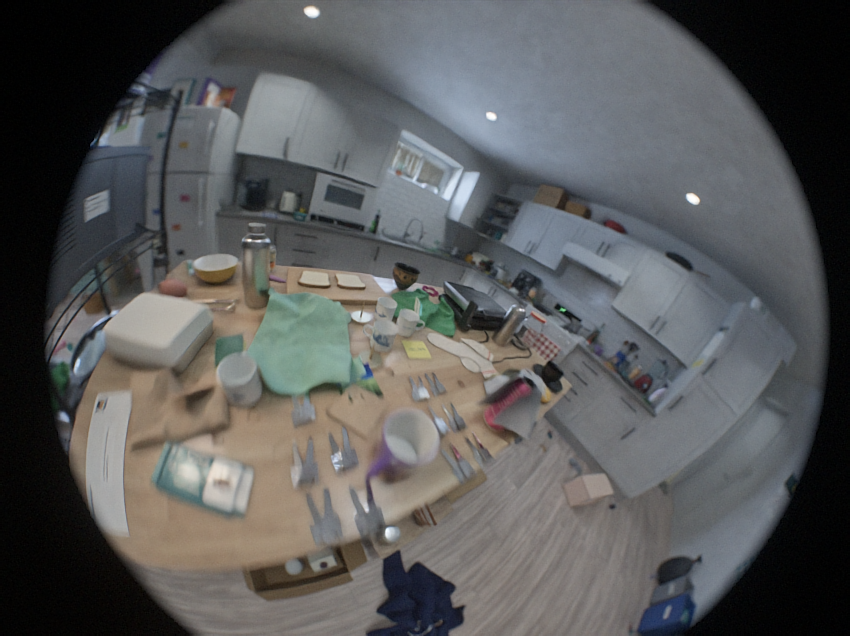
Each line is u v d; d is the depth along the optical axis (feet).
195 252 2.721
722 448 2.971
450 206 8.132
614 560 2.078
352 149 4.265
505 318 2.558
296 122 2.991
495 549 2.398
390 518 0.667
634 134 1.887
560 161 4.655
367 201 4.997
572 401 5.439
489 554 2.300
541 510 3.290
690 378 2.813
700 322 2.940
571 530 2.896
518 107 3.139
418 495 0.805
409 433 0.994
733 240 1.552
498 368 2.150
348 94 3.531
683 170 1.633
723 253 2.155
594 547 2.477
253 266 1.127
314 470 0.690
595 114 2.094
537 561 2.233
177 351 0.572
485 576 1.928
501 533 2.698
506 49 1.490
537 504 3.413
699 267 3.219
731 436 2.735
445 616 1.183
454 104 3.987
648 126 1.460
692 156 1.182
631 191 3.670
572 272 6.964
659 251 4.283
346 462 0.783
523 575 1.973
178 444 0.394
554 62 1.377
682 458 2.540
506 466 4.144
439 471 0.958
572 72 1.408
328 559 1.297
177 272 1.068
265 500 0.494
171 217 1.887
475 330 2.765
